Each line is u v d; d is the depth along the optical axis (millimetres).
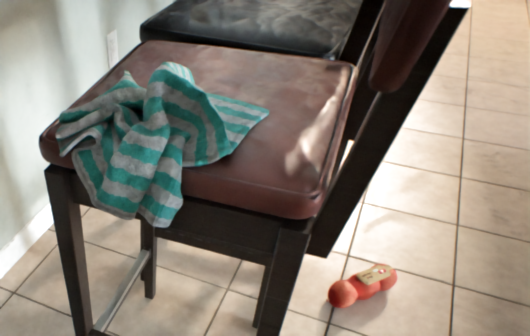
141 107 563
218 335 1265
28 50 1256
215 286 1389
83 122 556
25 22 1212
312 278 1388
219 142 506
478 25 2646
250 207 521
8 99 1248
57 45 1360
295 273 569
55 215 696
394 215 1562
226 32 803
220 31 807
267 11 828
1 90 1213
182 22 848
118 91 559
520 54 2353
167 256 1490
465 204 1579
